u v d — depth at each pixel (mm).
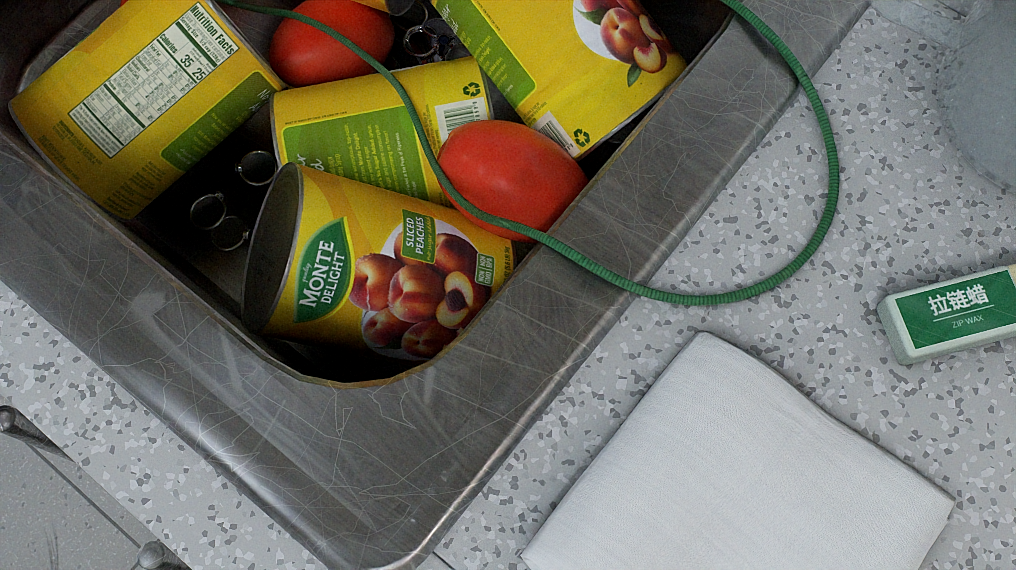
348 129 464
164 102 453
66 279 358
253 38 569
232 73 459
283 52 500
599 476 317
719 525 314
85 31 574
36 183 372
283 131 464
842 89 378
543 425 338
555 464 334
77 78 450
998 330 333
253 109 485
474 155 430
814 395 339
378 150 464
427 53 558
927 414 336
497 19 440
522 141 433
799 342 346
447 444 335
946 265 354
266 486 330
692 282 354
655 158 368
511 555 324
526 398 338
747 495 316
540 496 330
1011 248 355
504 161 427
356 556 322
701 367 332
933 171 366
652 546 307
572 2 433
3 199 370
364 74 528
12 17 542
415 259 426
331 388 342
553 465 334
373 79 480
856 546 315
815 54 379
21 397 347
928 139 370
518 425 335
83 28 575
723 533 315
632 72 436
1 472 1207
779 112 374
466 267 437
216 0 532
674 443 318
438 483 329
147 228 531
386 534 324
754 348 345
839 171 367
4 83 550
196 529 330
